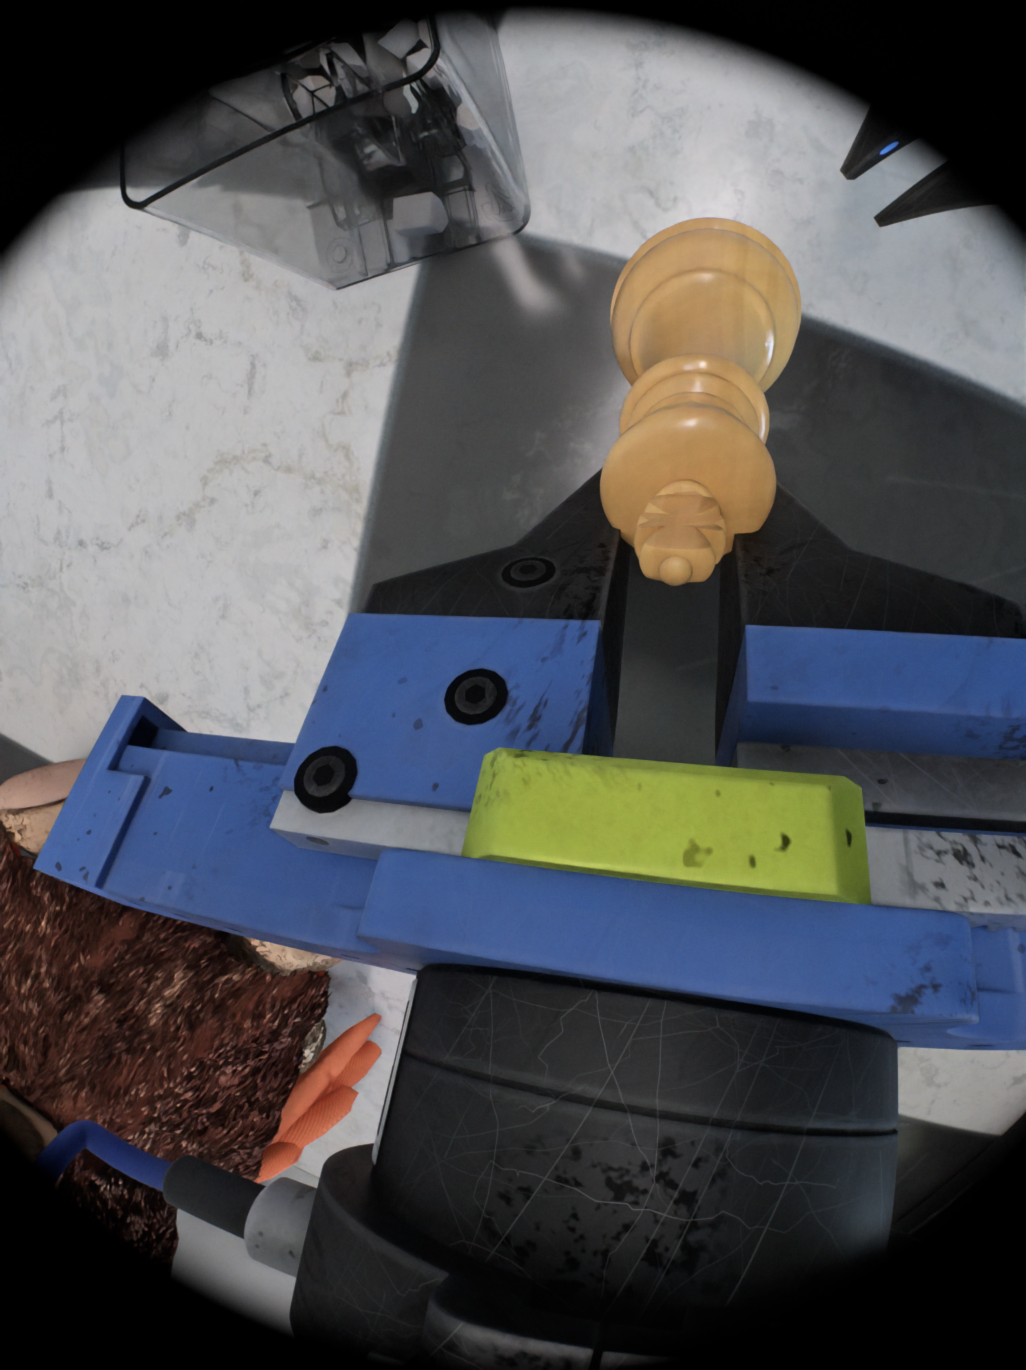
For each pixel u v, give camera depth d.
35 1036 0.215
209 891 0.078
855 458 0.188
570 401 0.202
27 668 0.307
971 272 0.159
